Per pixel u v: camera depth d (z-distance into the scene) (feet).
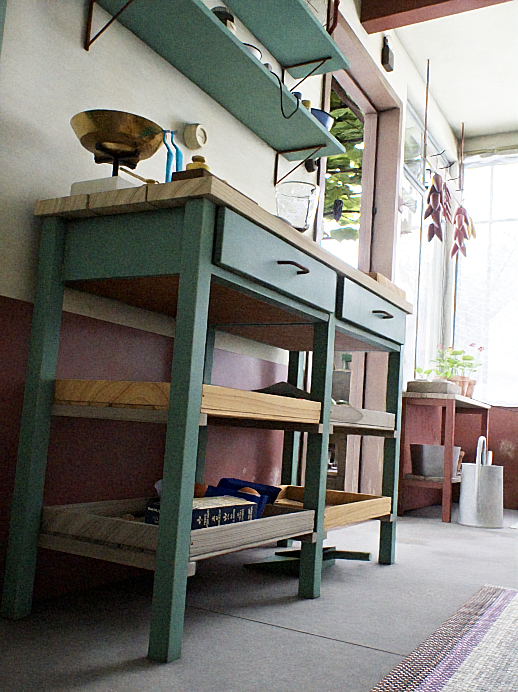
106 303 5.135
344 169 15.323
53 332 4.364
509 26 10.632
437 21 10.629
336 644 4.073
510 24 10.580
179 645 3.643
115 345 5.225
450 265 14.466
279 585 5.492
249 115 6.656
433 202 11.324
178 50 5.578
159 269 4.034
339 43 9.381
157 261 4.049
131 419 4.022
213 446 6.422
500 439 13.516
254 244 4.222
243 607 4.756
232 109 6.554
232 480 5.272
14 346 4.388
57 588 4.722
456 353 12.214
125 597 4.801
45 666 3.401
